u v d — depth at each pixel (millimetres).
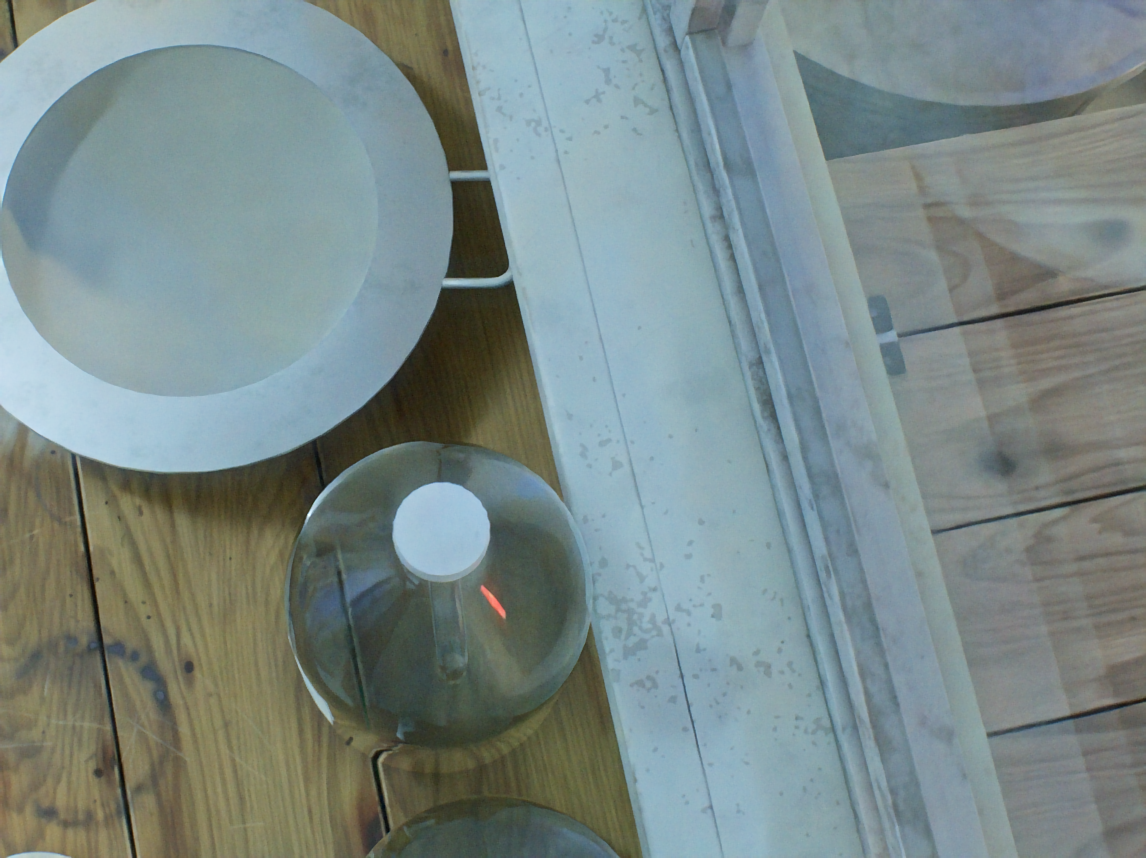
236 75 1200
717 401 1035
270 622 1139
